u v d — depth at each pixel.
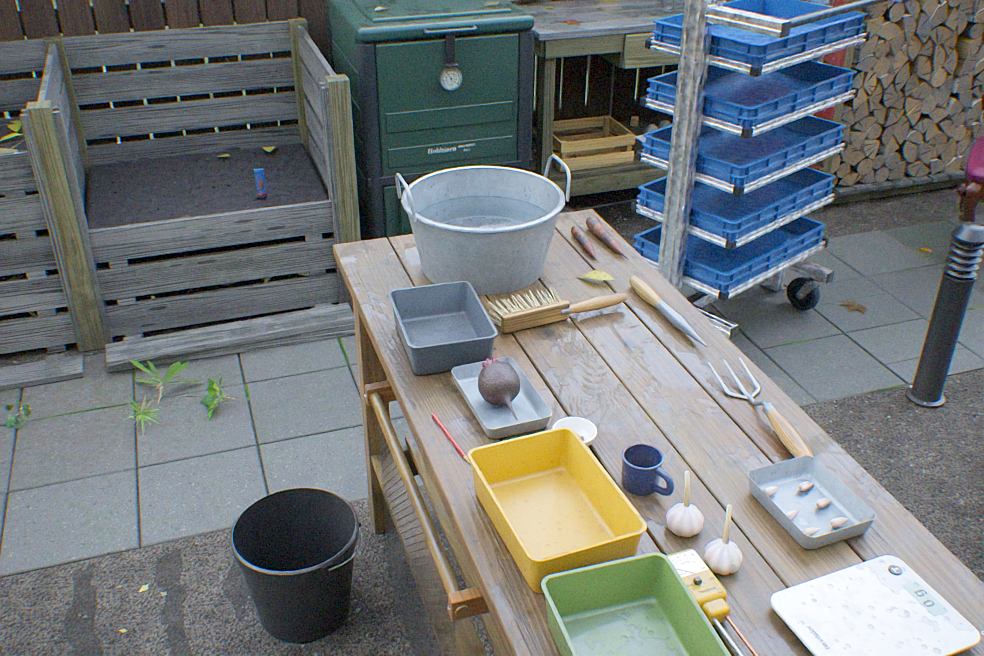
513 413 1.641
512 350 1.866
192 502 2.714
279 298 3.557
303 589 2.170
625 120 4.752
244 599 2.412
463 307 1.977
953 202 4.562
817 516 1.462
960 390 3.216
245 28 3.904
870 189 4.464
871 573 1.337
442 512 2.288
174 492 2.751
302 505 2.388
